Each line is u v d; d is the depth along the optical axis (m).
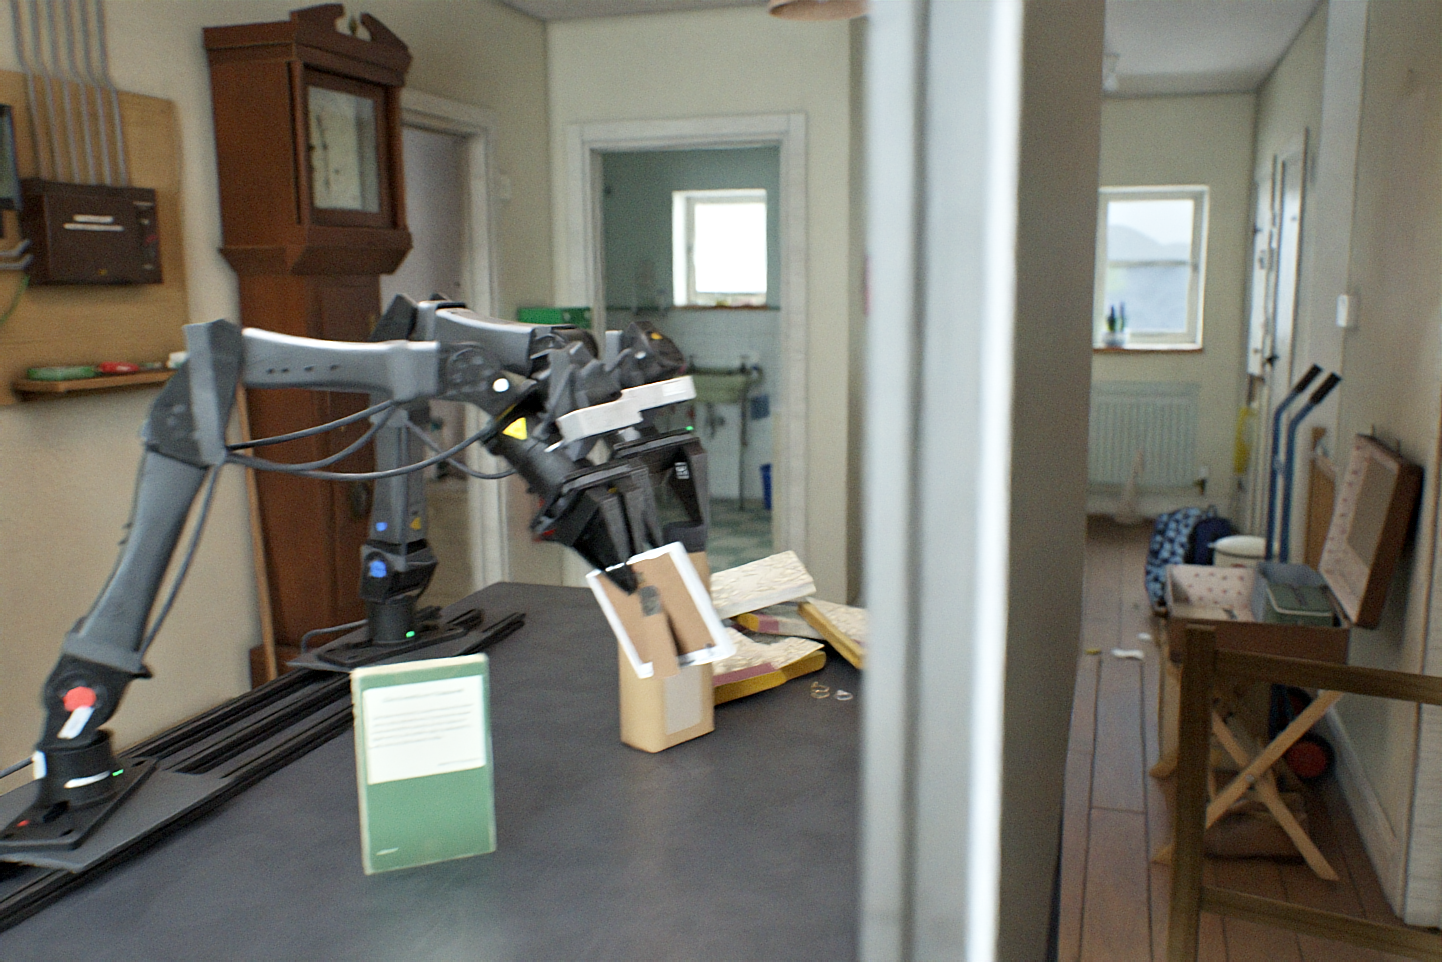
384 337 1.524
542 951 0.945
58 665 1.100
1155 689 4.288
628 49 4.732
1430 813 2.676
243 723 1.441
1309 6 4.670
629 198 7.954
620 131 4.779
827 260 4.631
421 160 5.070
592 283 4.930
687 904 1.014
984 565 0.418
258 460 1.203
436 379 1.164
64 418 2.702
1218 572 3.413
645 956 0.937
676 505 7.860
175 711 3.060
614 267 8.060
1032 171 0.479
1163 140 6.951
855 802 1.208
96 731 1.162
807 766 1.298
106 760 1.138
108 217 2.668
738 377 7.783
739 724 1.423
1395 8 3.252
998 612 0.419
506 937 0.966
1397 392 3.033
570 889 1.041
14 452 2.583
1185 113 6.896
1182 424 7.110
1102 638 4.895
